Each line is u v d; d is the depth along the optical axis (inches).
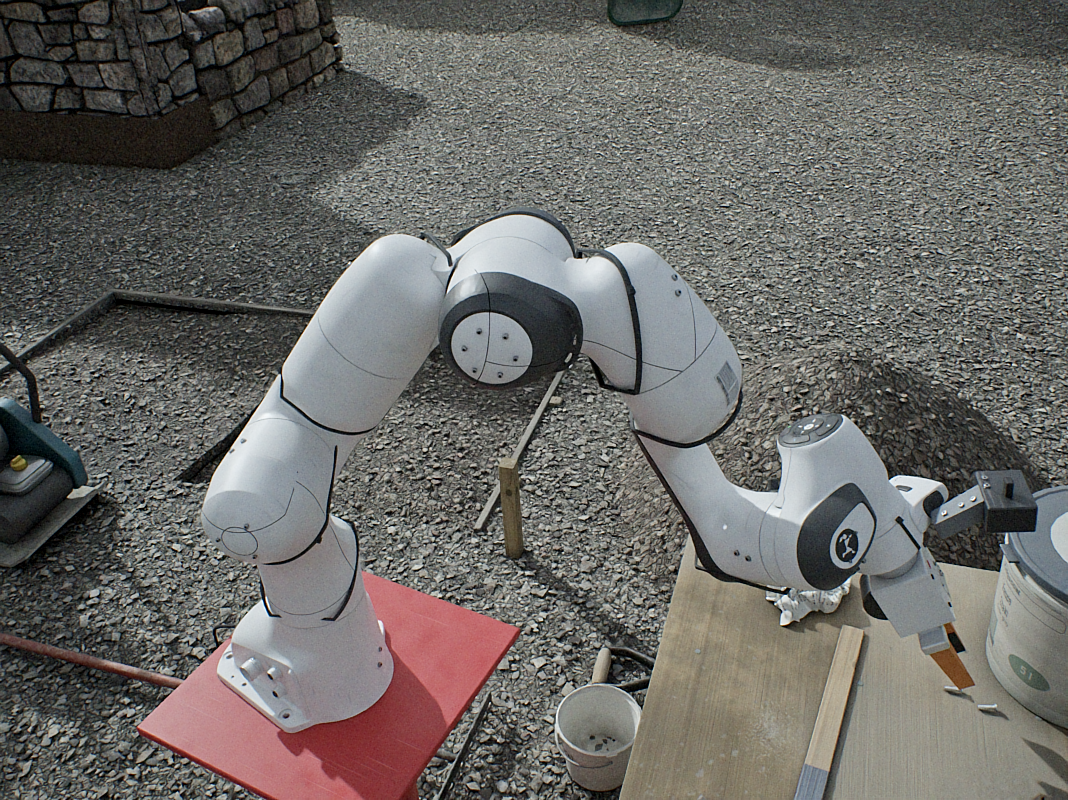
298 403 36.28
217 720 45.46
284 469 36.87
